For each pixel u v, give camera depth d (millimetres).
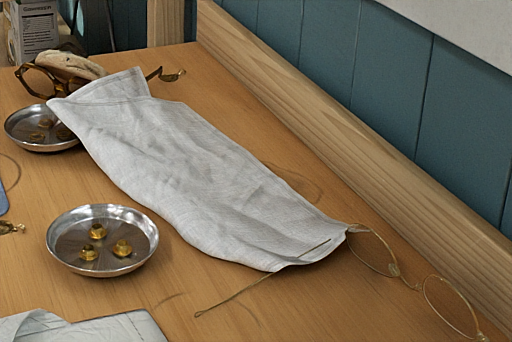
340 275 633
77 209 691
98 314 604
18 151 824
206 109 889
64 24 1905
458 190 646
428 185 632
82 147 826
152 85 949
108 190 753
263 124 854
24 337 575
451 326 577
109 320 588
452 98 638
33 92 933
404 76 694
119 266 634
